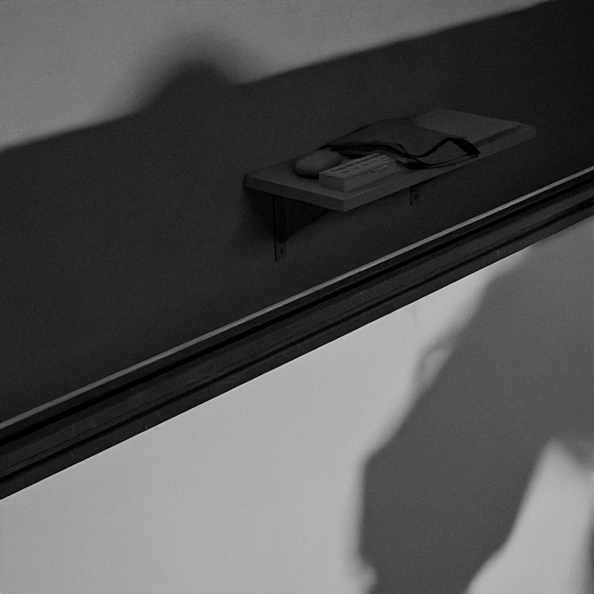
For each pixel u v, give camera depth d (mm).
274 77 1999
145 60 1800
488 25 2382
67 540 884
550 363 1309
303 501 1066
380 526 1157
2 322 1729
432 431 1180
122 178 1823
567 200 1195
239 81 1945
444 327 1153
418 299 1061
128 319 1897
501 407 1259
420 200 2357
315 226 2157
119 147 1805
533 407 1305
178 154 1890
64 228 1768
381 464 1134
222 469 983
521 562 1371
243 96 1959
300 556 1082
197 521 976
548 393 1321
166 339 1965
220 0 1876
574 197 1203
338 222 2199
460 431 1215
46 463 814
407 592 1219
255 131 1997
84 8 1701
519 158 2569
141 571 945
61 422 822
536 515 1369
